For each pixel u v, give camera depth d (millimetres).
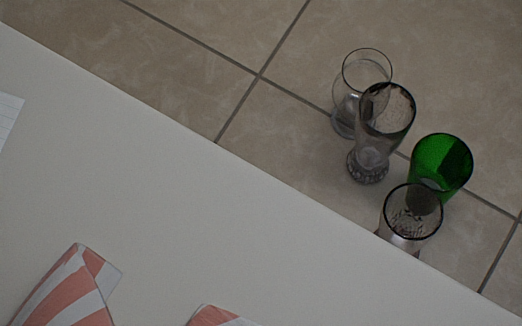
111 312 761
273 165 1781
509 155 1802
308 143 1796
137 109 813
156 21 1862
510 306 1716
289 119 1809
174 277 771
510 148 1806
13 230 779
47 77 820
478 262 1738
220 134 1798
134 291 767
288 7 1879
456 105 1829
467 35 1874
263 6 1878
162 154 802
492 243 1750
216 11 1872
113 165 798
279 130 1802
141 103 816
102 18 1859
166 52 1842
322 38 1862
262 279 773
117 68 1829
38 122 807
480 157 1799
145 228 783
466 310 771
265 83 1830
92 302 741
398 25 1875
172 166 799
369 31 1869
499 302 1717
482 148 1804
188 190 794
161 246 779
